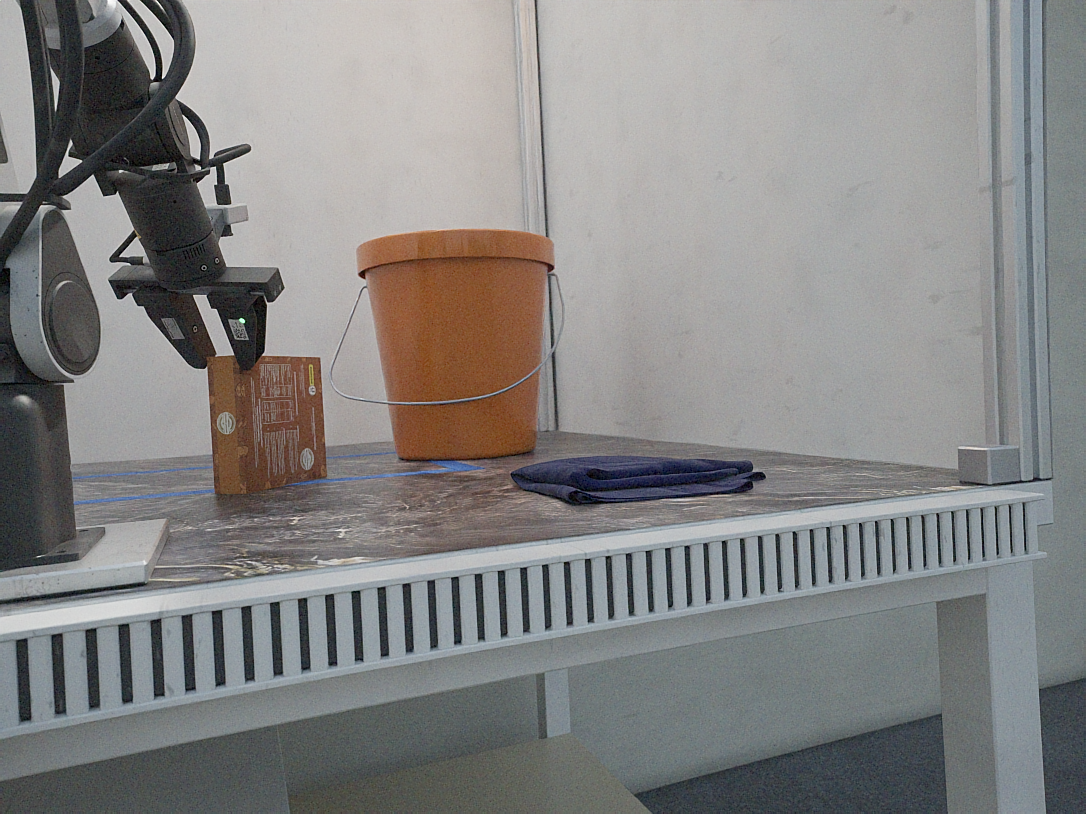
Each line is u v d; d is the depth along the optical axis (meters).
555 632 0.425
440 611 0.404
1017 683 0.601
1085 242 2.240
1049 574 2.195
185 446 1.306
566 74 1.391
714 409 1.015
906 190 0.718
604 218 1.290
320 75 1.377
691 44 1.021
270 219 1.354
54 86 1.245
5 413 0.395
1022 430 0.588
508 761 1.382
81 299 0.444
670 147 1.087
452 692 1.560
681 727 1.758
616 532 0.473
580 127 1.352
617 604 0.439
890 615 1.985
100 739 0.386
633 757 1.713
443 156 1.452
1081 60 2.224
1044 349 0.595
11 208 0.416
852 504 0.535
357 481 0.804
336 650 0.388
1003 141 0.589
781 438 0.898
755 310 0.935
